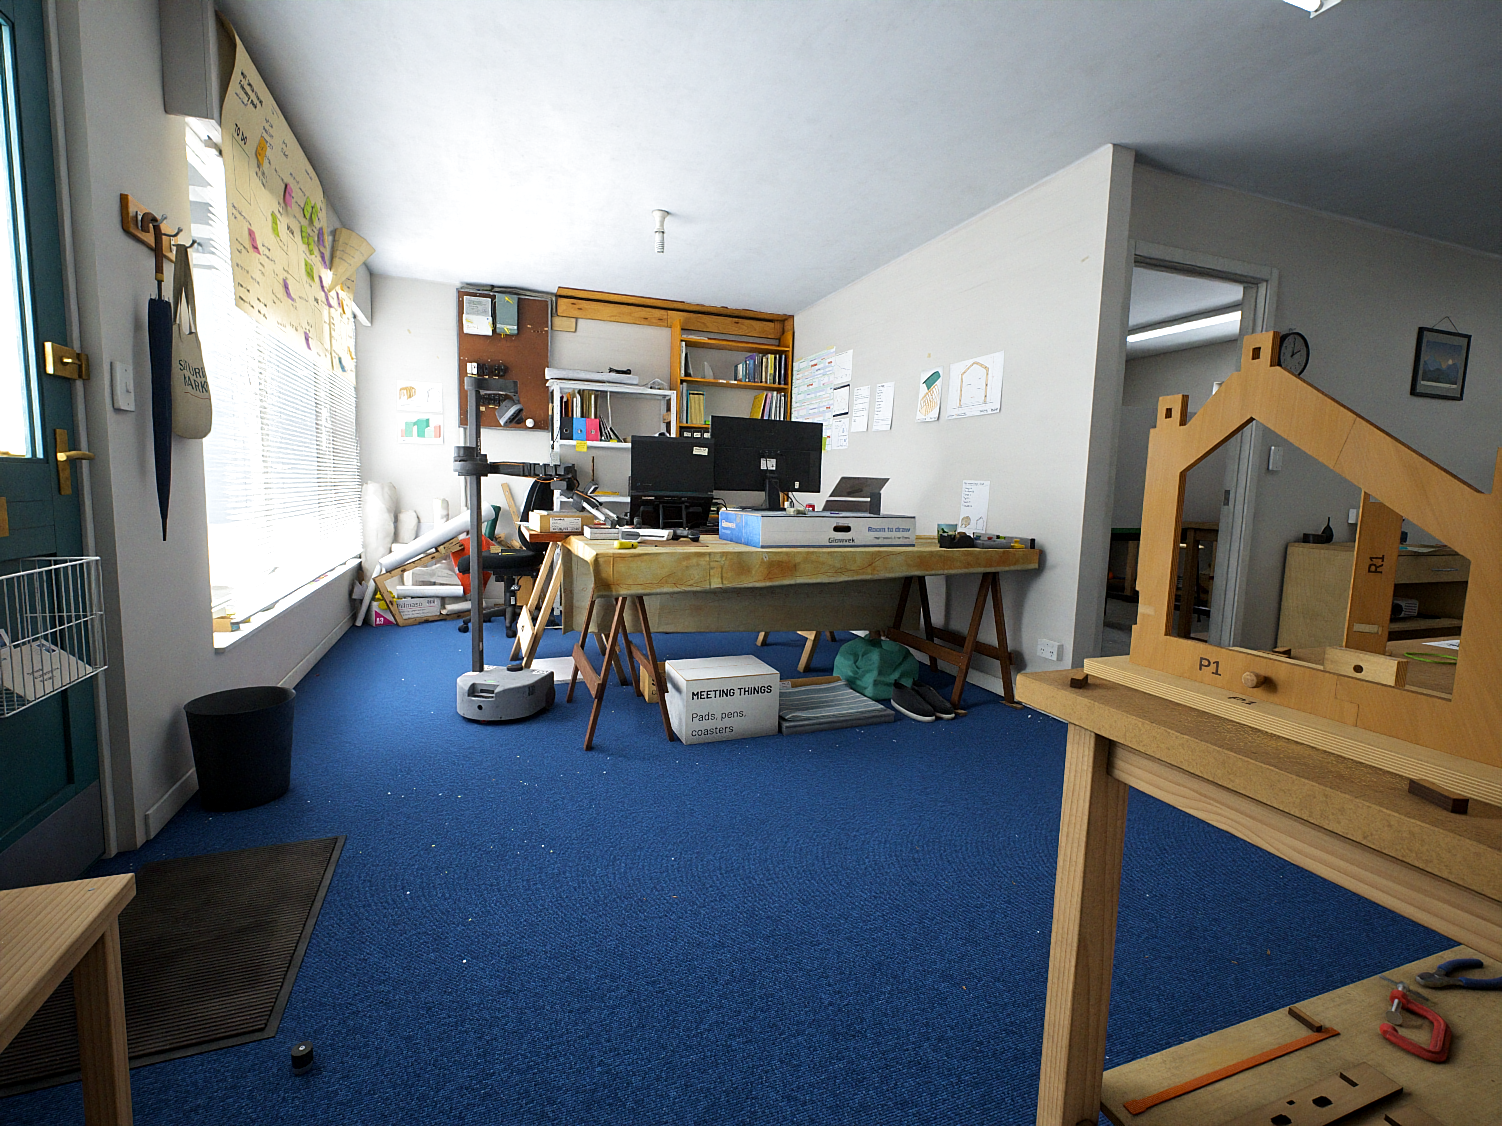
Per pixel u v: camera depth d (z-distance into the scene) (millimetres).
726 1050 1210
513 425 5111
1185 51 2171
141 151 1863
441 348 4962
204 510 2248
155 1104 1078
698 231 3827
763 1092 1128
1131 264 2961
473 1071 1153
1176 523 831
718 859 1827
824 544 2850
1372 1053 992
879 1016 1298
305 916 1530
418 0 2033
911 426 4083
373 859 1783
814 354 5275
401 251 4303
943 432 3796
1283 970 1455
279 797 2110
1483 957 1209
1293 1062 972
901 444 4184
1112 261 2815
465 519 4819
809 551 2679
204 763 1983
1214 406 784
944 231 3728
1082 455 2910
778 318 5703
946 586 3787
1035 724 2965
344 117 2710
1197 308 5106
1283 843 649
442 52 2279
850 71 2322
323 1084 1121
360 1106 1084
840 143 2808
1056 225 3029
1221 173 2978
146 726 1854
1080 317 2912
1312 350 3434
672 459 3395
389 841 1873
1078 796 848
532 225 3804
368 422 4855
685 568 2513
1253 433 3341
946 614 3789
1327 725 661
